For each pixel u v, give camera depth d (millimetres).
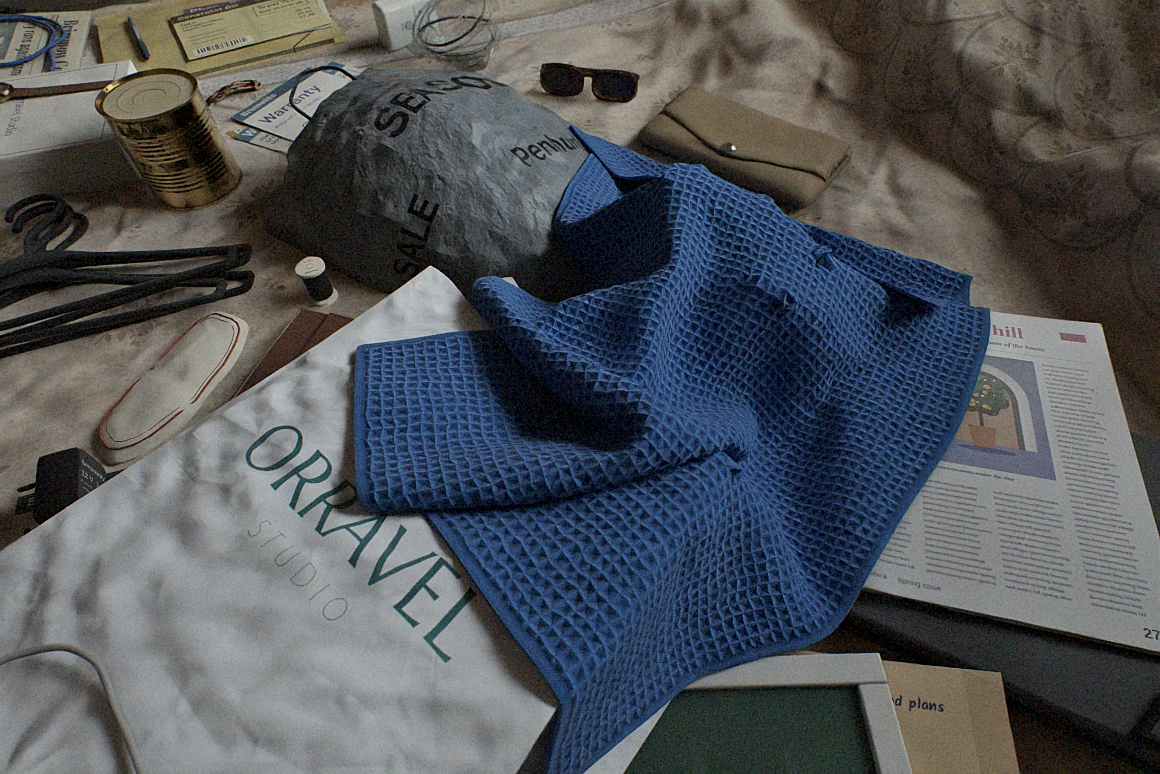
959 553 460
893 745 383
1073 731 406
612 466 372
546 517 374
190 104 685
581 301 529
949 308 597
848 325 551
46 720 294
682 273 518
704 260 541
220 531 362
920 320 578
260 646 314
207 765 276
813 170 746
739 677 416
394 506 370
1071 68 756
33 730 291
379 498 368
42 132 746
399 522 370
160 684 298
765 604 428
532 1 1064
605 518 373
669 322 516
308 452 402
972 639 431
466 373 465
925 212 738
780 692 412
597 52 964
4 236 728
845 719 398
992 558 456
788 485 527
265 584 338
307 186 667
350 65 946
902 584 450
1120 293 640
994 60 743
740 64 891
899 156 795
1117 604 432
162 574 344
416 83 666
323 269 634
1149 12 779
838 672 411
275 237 724
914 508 484
